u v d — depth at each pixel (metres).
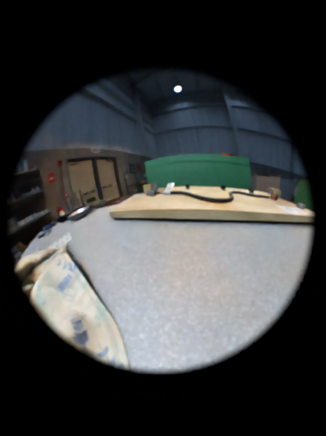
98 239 0.133
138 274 0.071
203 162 0.384
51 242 0.135
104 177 2.541
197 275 0.061
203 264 0.069
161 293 0.052
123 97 1.451
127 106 2.011
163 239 0.115
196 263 0.073
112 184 2.905
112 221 0.199
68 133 0.742
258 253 0.051
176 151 5.828
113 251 0.103
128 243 0.116
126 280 0.065
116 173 2.966
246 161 0.261
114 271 0.074
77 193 1.691
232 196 0.139
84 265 0.077
